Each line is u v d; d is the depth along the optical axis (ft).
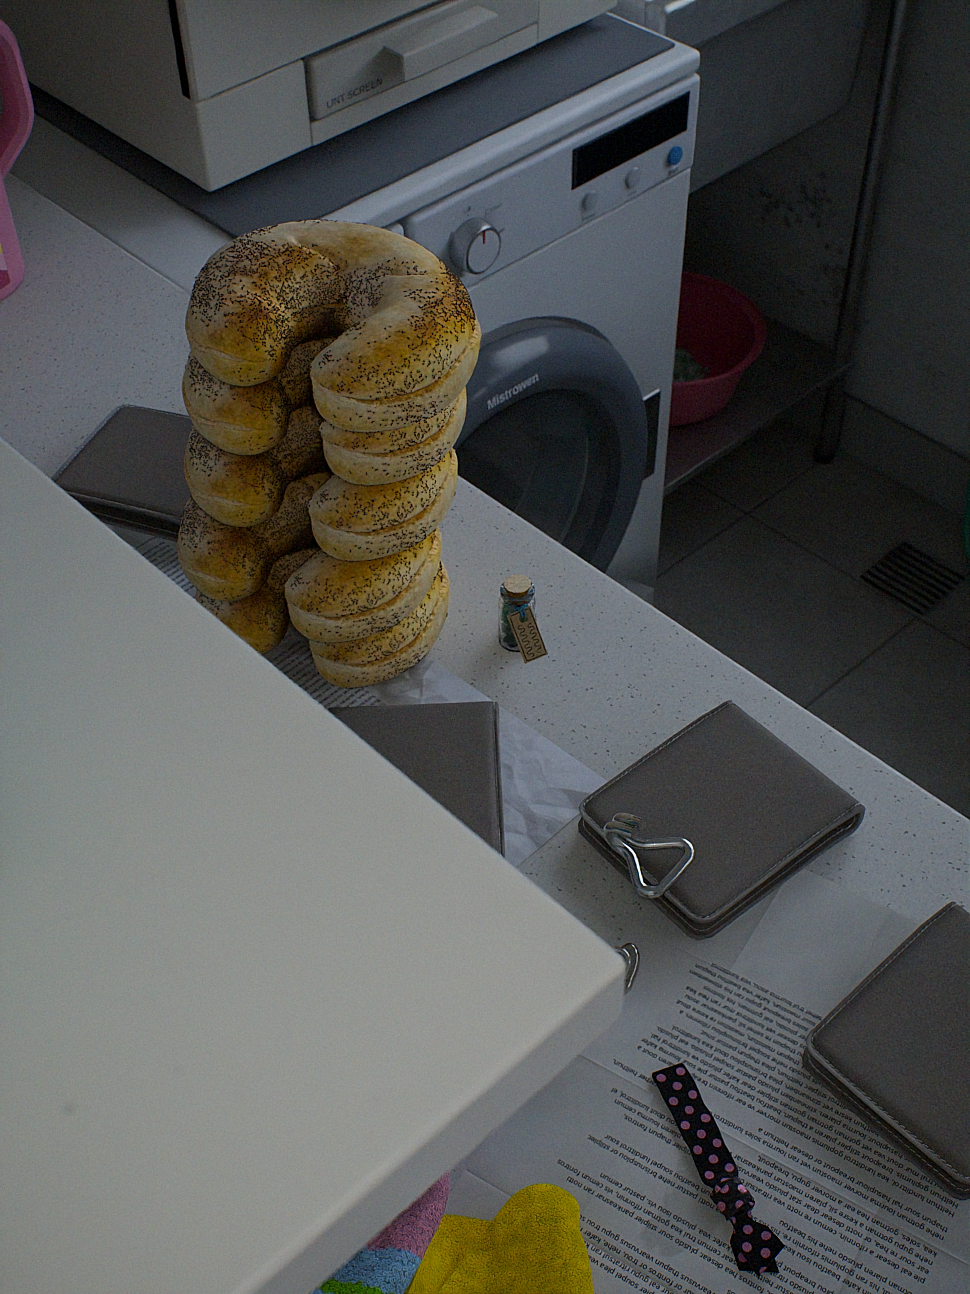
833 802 2.631
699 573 7.427
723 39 5.716
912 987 2.394
